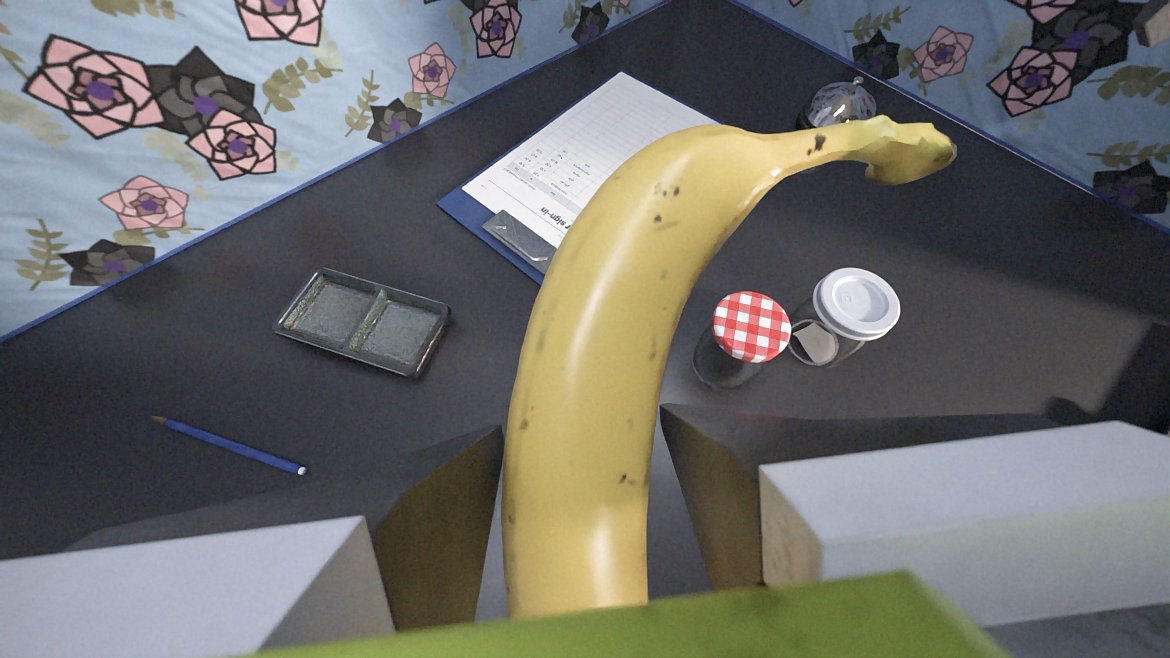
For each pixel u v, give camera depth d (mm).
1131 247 431
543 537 80
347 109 444
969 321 393
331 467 335
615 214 88
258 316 396
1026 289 409
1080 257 426
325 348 357
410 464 67
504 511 87
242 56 360
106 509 321
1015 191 466
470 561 70
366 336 373
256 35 357
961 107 506
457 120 519
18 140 310
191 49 337
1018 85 458
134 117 342
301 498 53
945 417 54
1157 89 390
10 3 269
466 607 66
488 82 532
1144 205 440
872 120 98
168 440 344
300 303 381
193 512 53
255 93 383
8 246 345
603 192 92
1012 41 441
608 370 83
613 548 82
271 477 331
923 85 521
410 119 497
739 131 96
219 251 430
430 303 376
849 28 544
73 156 334
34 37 284
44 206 343
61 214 353
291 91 400
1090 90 421
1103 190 456
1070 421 351
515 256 422
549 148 489
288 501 52
